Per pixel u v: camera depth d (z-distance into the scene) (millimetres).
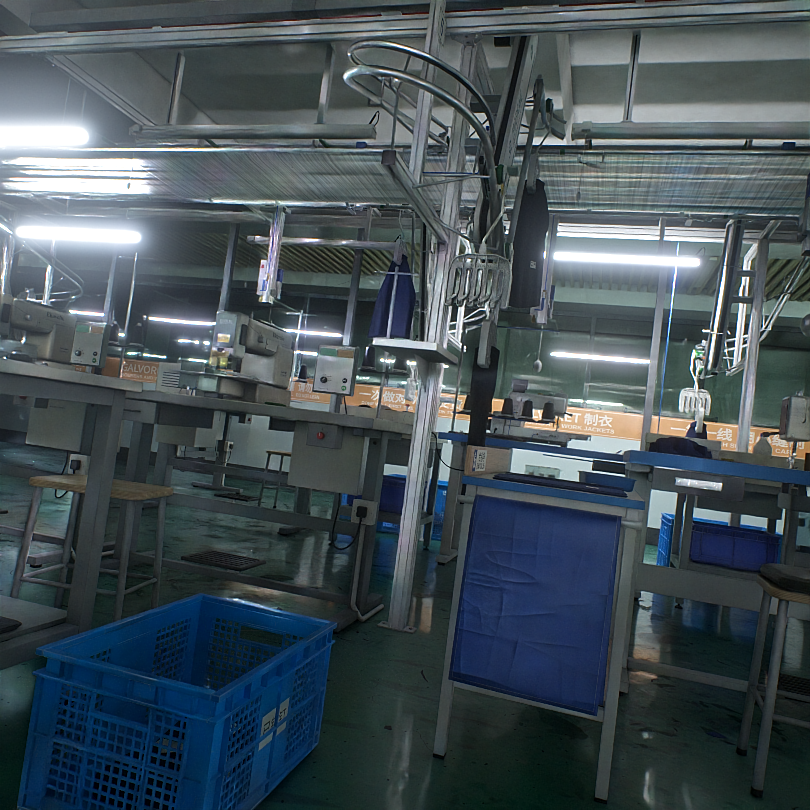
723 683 2121
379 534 4720
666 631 2976
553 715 1848
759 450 3471
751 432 6062
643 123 2487
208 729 1041
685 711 2015
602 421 6418
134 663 1366
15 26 4982
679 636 2916
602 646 1359
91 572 1552
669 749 1727
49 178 4529
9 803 1155
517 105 2504
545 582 1400
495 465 1894
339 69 5855
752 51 4883
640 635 2841
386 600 2887
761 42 4770
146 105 6222
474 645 1429
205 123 7106
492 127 1912
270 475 4446
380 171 3668
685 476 2063
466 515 1544
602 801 1411
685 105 5719
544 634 1392
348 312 7181
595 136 2538
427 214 2231
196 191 4406
